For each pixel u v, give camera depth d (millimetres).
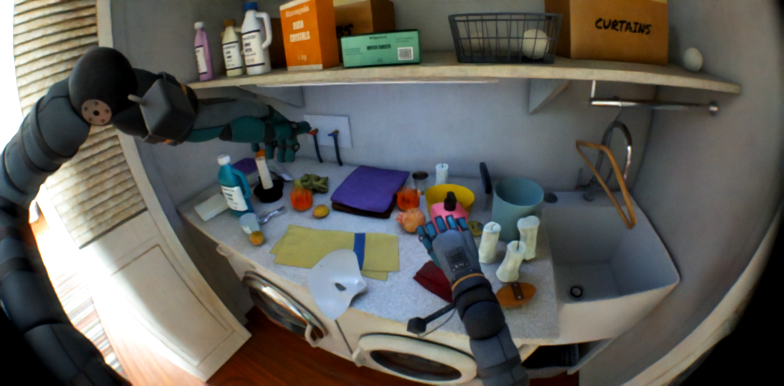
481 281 295
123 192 538
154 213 631
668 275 271
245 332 905
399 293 494
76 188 367
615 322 327
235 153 1179
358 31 706
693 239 234
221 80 722
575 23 464
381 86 998
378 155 1103
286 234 711
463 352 499
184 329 603
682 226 304
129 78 126
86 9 379
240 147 1212
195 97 190
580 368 471
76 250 304
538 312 357
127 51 629
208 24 984
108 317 627
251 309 1131
